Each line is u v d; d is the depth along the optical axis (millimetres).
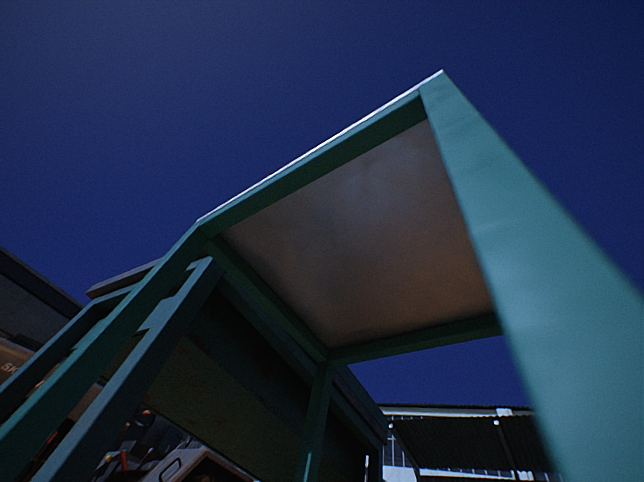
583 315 79
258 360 766
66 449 357
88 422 378
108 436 384
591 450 61
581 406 66
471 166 163
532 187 125
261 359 777
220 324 690
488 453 4469
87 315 763
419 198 449
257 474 1113
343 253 539
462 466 4815
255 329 799
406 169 425
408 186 440
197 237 509
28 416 281
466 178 157
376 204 467
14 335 3724
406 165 422
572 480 59
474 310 571
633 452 58
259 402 735
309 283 601
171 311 514
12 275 3853
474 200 140
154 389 790
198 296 561
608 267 85
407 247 507
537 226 108
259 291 596
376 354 660
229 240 565
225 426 871
